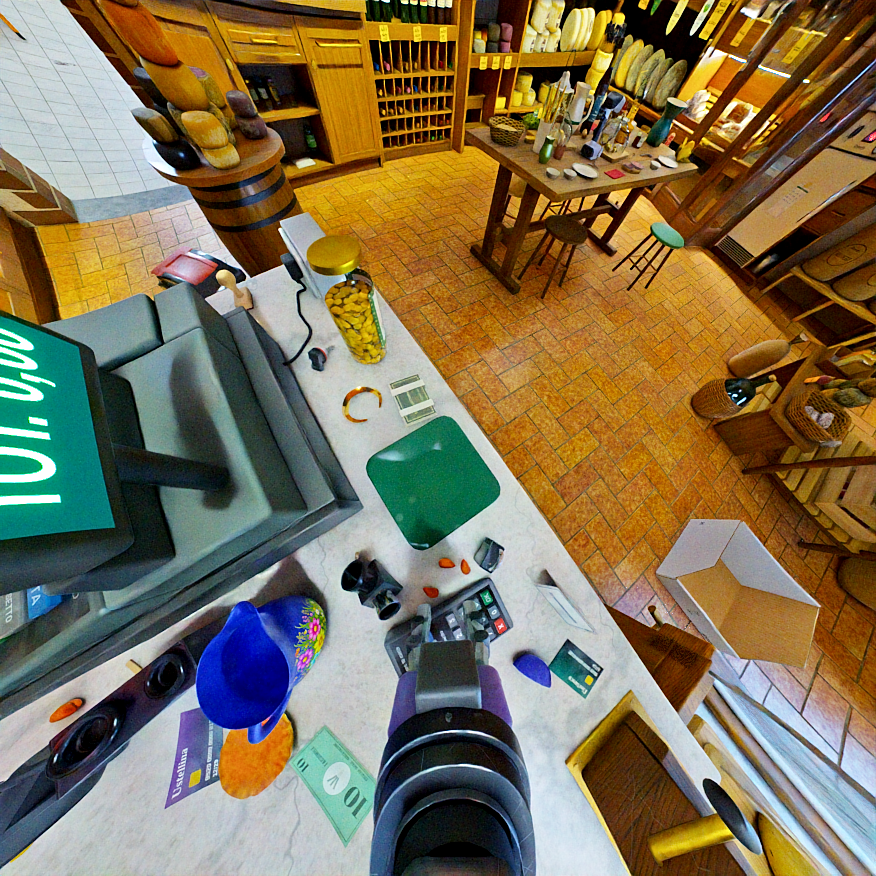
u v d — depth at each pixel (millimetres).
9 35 2244
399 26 1536
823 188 1724
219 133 739
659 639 493
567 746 273
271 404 274
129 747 236
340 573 321
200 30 1198
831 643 1183
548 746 272
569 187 1008
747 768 365
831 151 1664
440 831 61
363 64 1516
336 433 380
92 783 212
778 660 915
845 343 1990
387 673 288
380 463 359
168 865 218
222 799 230
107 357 193
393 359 430
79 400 95
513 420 1431
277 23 1269
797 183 1780
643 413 1542
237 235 1050
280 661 257
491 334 1609
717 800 187
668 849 190
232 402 212
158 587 160
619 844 208
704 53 1847
